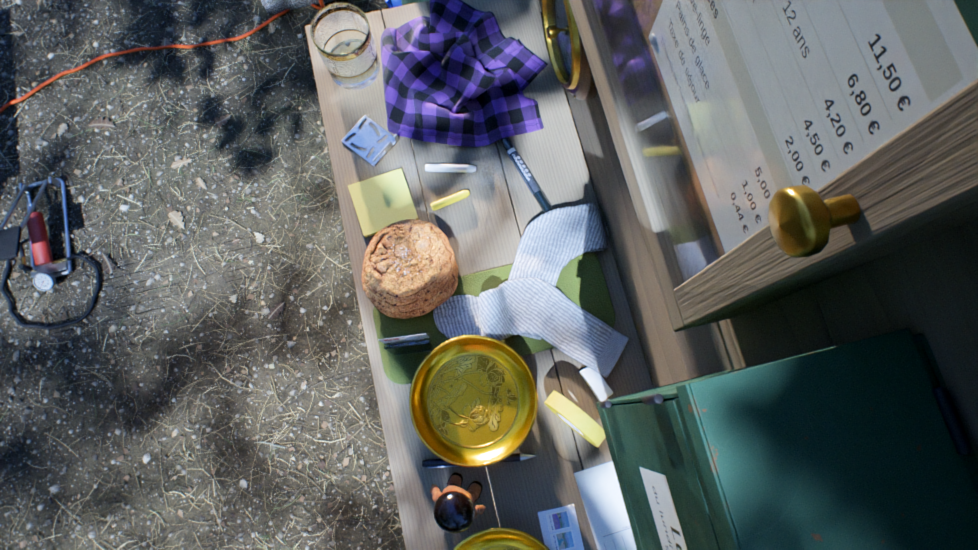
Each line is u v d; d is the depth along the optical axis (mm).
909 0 247
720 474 272
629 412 445
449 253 773
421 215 830
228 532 1575
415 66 865
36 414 1647
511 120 856
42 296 1724
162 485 1598
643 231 505
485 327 756
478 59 873
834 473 272
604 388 764
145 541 1570
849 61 288
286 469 1613
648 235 495
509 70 867
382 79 880
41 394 1660
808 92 324
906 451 275
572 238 808
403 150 853
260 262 1748
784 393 281
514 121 857
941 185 196
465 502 578
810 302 380
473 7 909
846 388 281
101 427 1638
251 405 1652
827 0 293
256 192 1800
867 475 272
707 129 449
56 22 1936
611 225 798
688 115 475
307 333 1699
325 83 878
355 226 826
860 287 329
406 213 822
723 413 279
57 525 1580
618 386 775
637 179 491
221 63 1903
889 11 258
